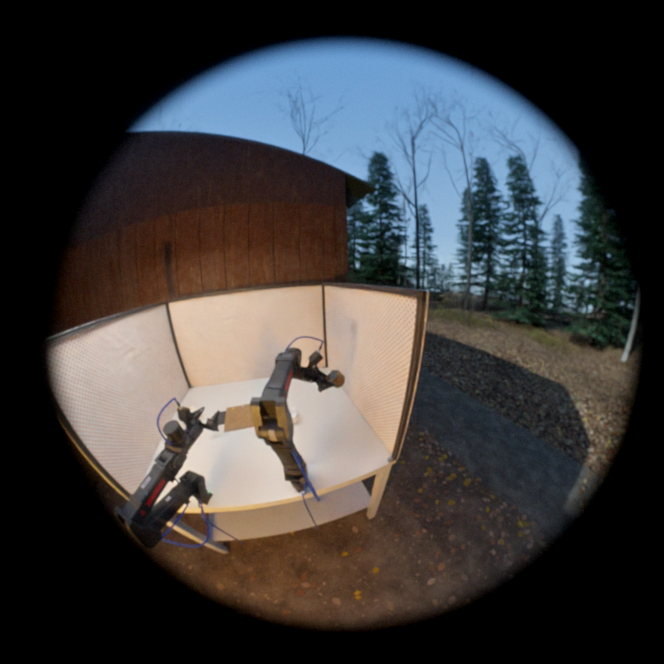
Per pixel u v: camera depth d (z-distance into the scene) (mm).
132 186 493
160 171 571
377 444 724
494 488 896
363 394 875
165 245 803
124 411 377
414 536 719
